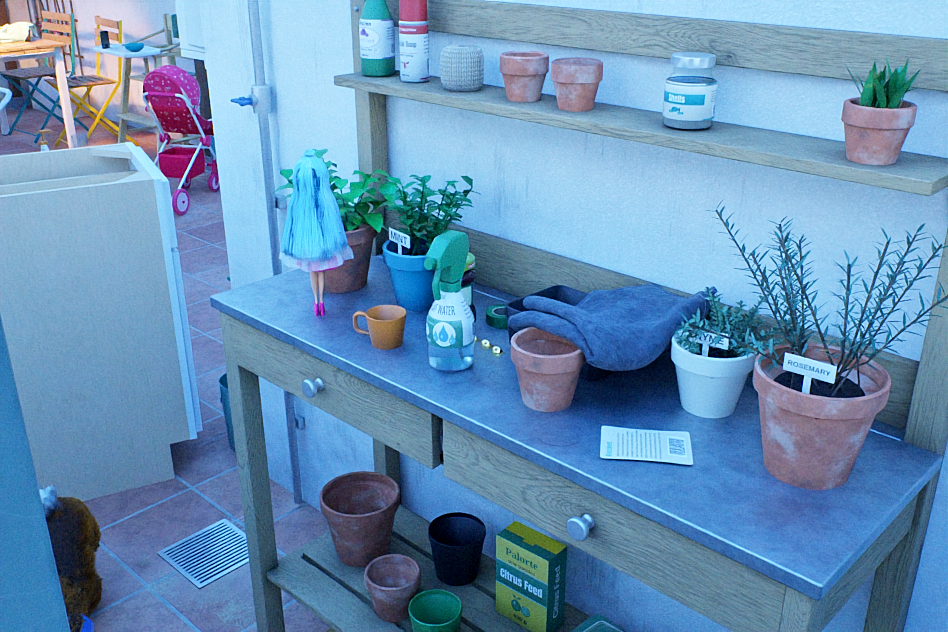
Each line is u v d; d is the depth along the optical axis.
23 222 2.280
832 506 1.142
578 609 1.940
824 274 1.351
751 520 1.116
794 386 1.179
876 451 1.257
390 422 1.491
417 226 1.661
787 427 1.145
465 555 1.909
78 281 2.390
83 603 2.033
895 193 1.249
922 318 1.272
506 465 1.325
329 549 2.063
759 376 1.159
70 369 2.460
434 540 1.912
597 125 1.378
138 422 2.600
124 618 2.178
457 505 2.124
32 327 2.378
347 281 1.766
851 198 1.292
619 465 1.226
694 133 1.309
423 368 1.485
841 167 1.146
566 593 1.952
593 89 1.438
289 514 2.551
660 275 1.551
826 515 1.125
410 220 1.653
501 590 1.849
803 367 1.125
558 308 1.370
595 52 1.511
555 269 1.670
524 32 1.566
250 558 1.998
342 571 1.994
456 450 1.394
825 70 1.239
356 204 1.726
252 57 2.166
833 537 1.085
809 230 1.348
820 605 1.057
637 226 1.554
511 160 1.705
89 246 2.372
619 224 1.579
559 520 1.281
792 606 1.055
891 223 1.264
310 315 1.679
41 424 2.477
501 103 1.511
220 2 2.190
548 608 1.782
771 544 1.074
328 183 1.582
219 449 2.858
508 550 1.798
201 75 5.609
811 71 1.252
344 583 1.965
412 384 1.435
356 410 1.548
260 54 2.089
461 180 1.809
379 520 1.941
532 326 1.381
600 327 1.321
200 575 2.315
